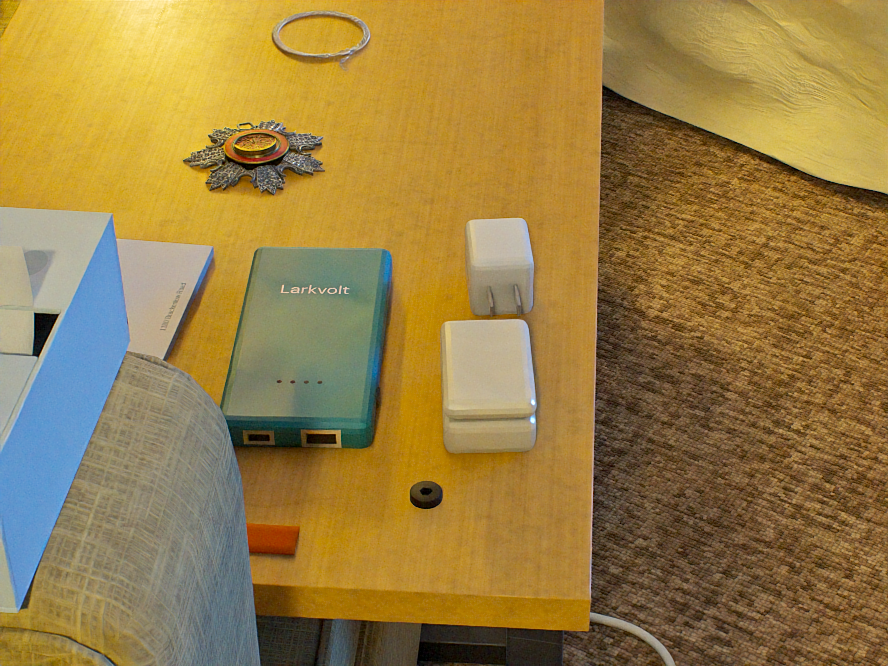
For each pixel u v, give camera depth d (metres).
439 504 0.778
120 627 0.523
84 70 1.080
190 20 1.129
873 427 1.812
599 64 1.080
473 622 0.745
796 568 1.656
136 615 0.527
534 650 0.813
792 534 1.692
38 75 1.076
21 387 0.507
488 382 0.797
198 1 1.149
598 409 1.838
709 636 1.591
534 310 0.888
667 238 2.078
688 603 1.623
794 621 1.605
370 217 0.953
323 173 0.988
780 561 1.664
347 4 1.144
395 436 0.814
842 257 2.045
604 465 1.770
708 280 2.012
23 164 0.998
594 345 0.865
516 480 0.790
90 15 1.135
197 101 1.050
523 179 0.981
